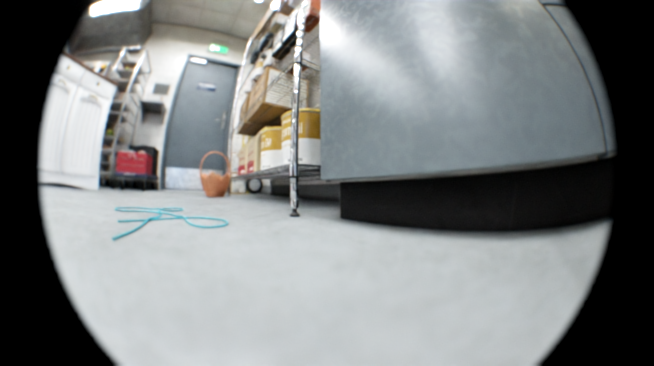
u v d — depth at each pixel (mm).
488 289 76
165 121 1620
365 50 335
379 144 308
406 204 327
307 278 147
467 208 235
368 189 402
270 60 1093
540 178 133
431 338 54
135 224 202
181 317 58
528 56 95
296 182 506
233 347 51
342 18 398
